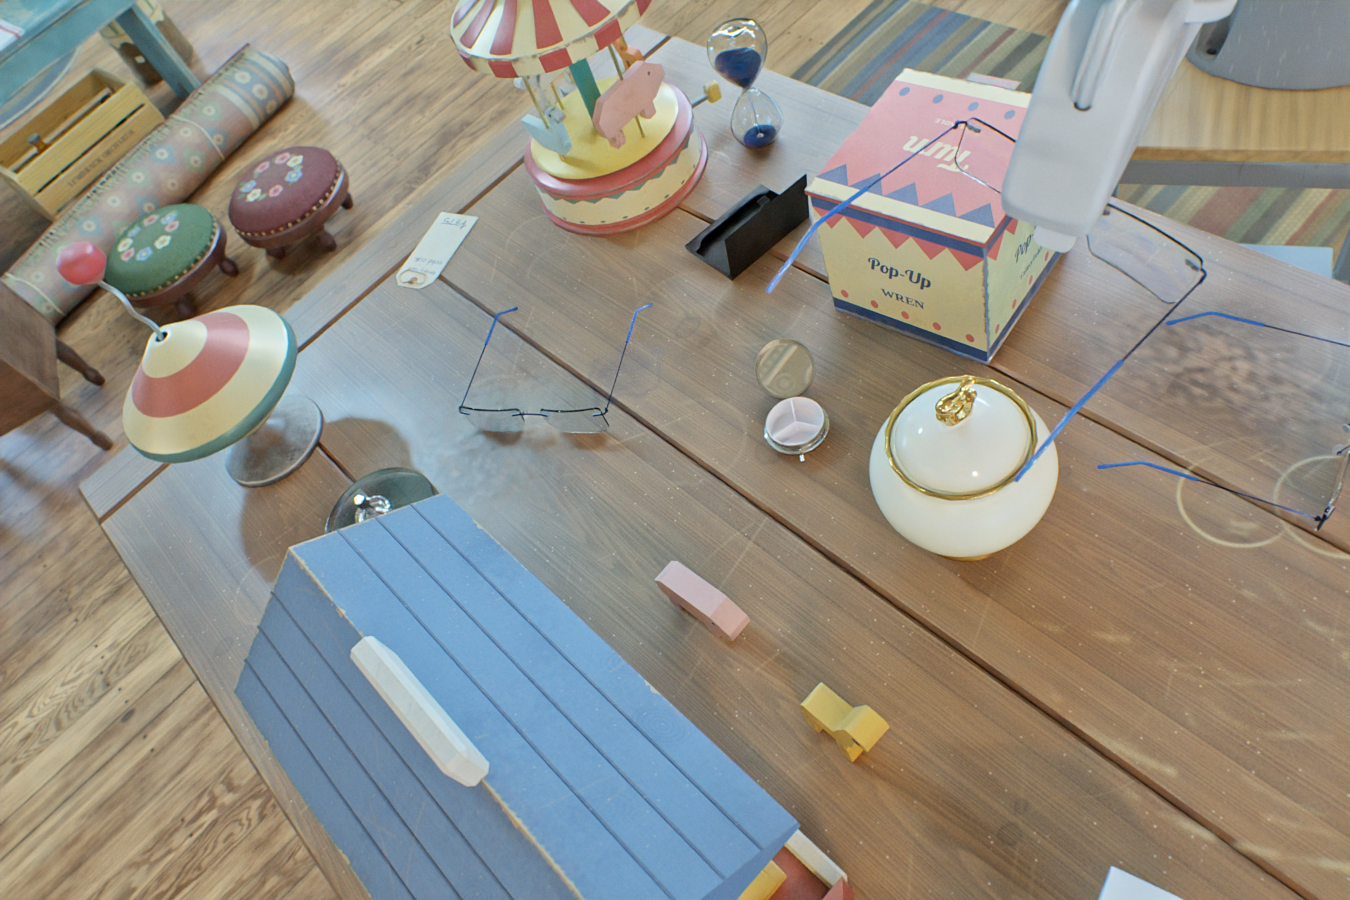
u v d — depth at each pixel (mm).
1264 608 569
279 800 679
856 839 562
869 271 714
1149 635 579
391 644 490
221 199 2595
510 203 979
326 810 499
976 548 575
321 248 2344
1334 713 529
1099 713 563
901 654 615
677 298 842
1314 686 539
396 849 463
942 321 707
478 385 850
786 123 930
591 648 509
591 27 748
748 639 650
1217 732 540
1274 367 652
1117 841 524
